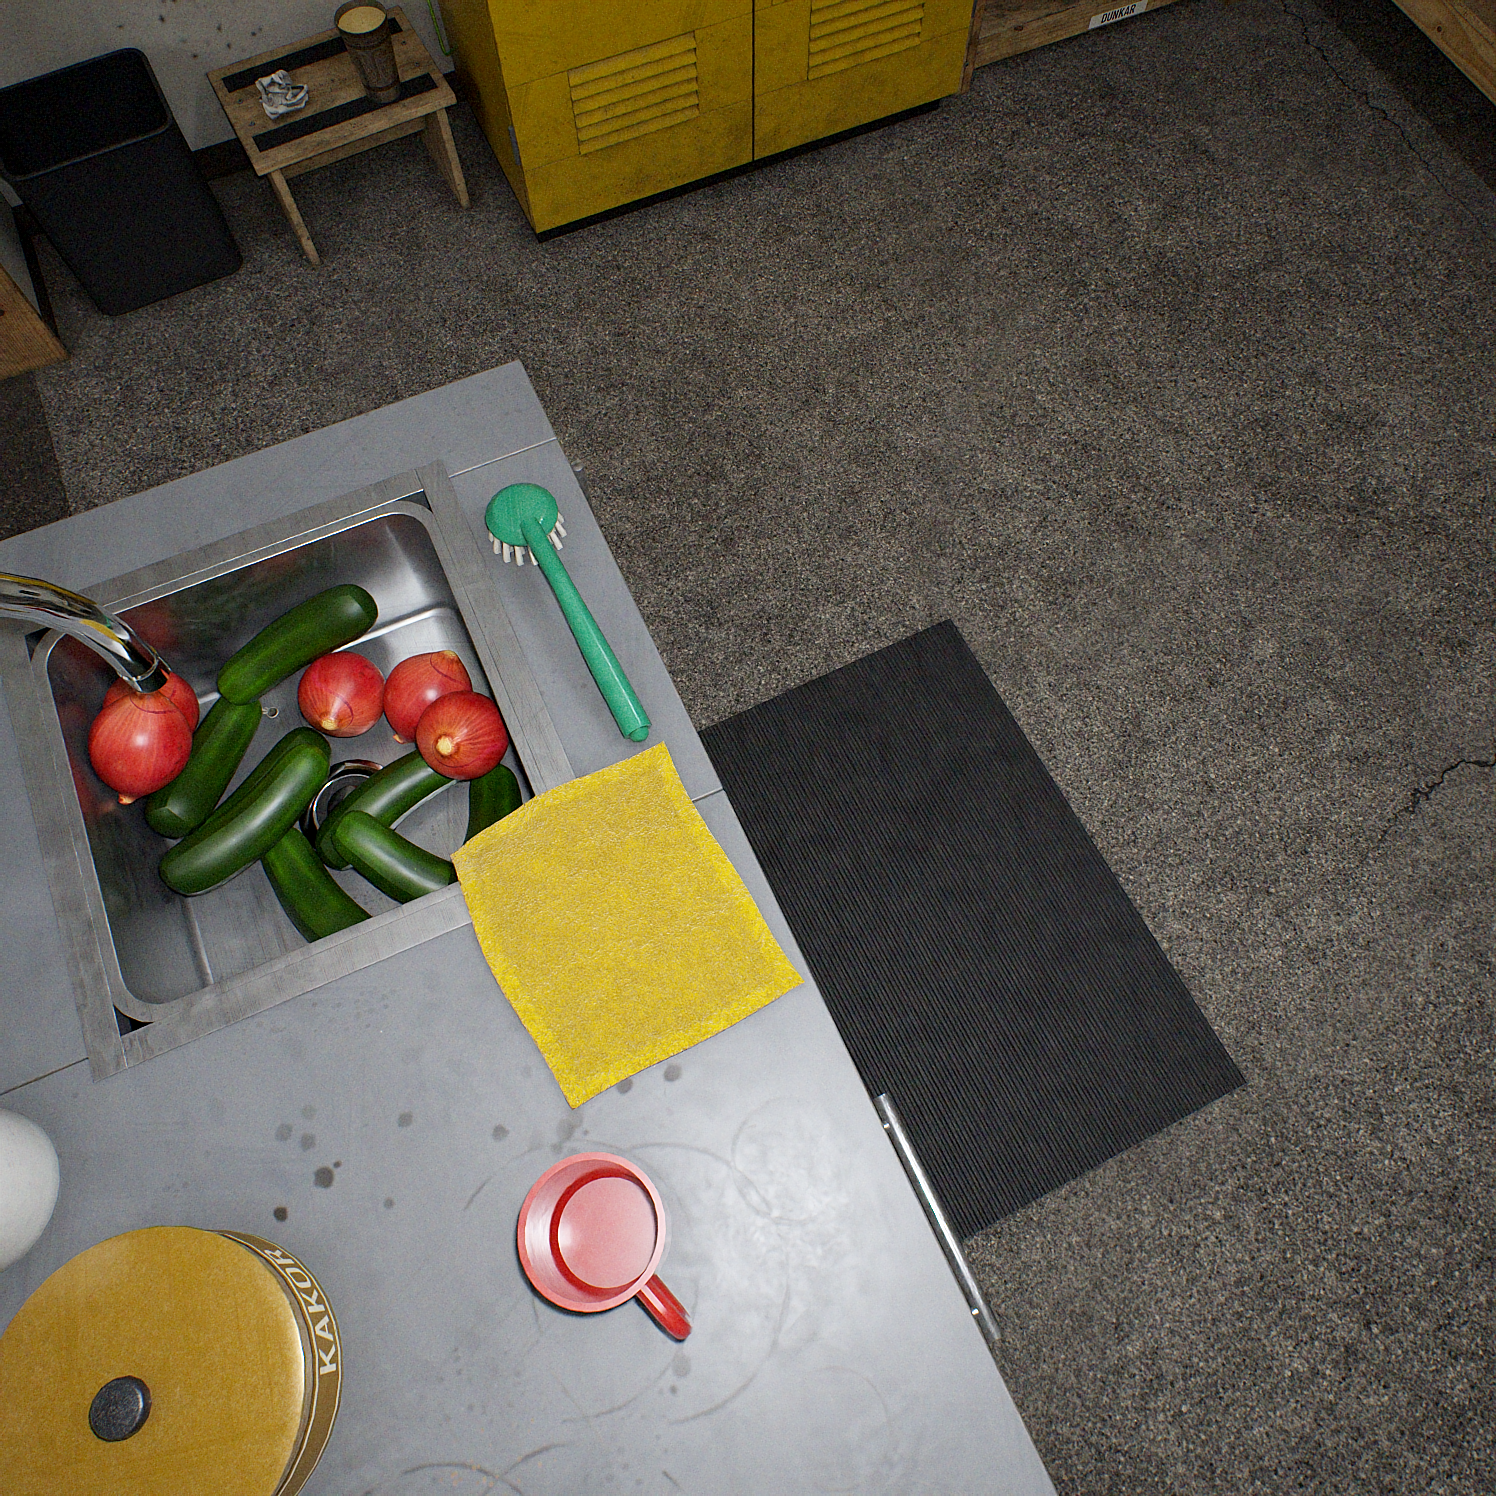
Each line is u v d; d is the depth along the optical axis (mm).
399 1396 695
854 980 1683
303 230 2135
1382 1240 1550
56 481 2030
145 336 2152
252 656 966
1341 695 1856
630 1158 745
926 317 2156
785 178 2292
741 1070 766
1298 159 2301
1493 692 1856
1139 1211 1566
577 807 832
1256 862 1751
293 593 968
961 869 1745
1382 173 2285
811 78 2109
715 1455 682
